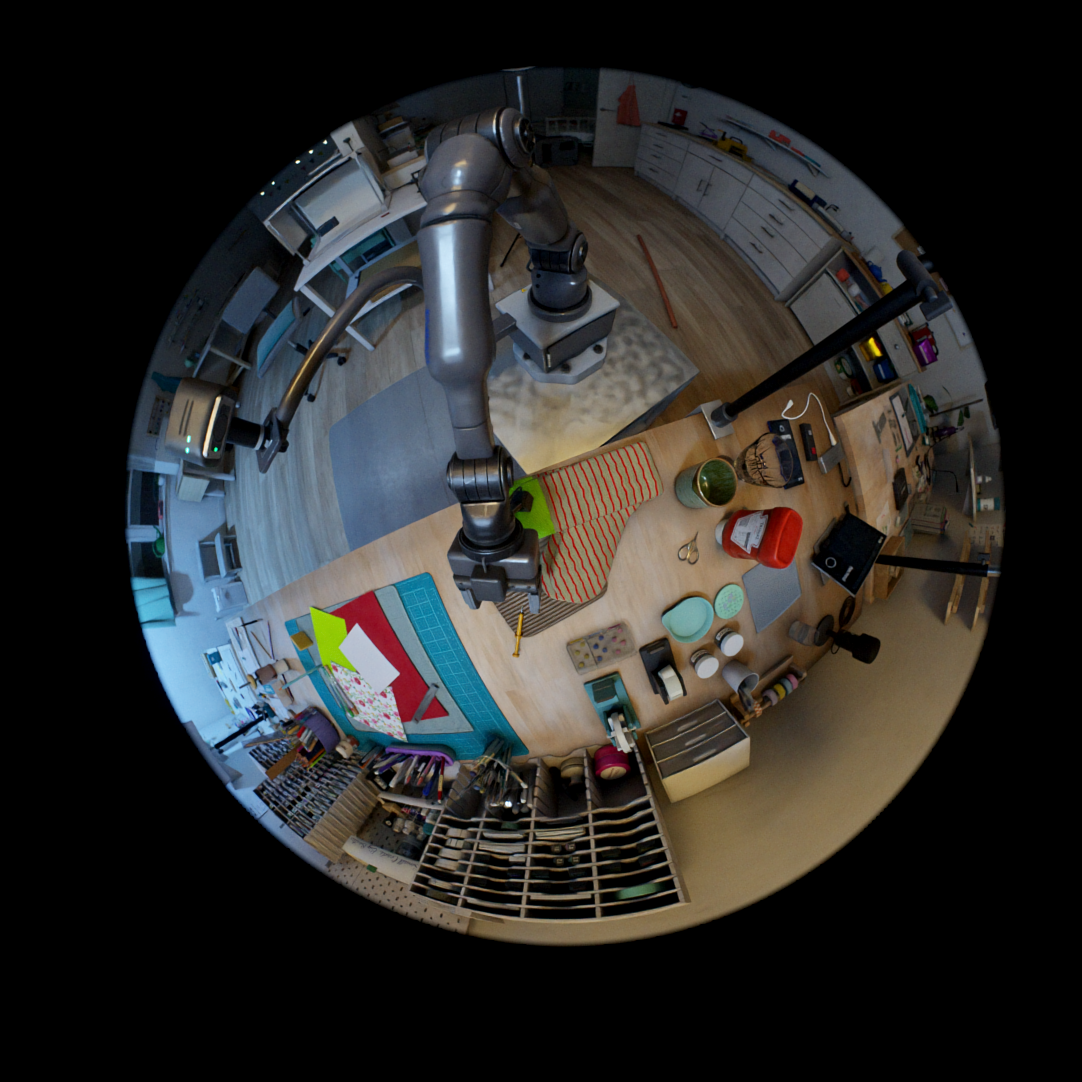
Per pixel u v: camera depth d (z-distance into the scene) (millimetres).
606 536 412
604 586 421
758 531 308
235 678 376
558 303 398
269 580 1162
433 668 411
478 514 233
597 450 433
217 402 60
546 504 409
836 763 127
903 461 424
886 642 261
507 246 1244
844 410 911
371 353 1215
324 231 340
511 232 1252
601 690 379
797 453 424
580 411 613
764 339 1217
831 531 420
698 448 433
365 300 186
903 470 400
